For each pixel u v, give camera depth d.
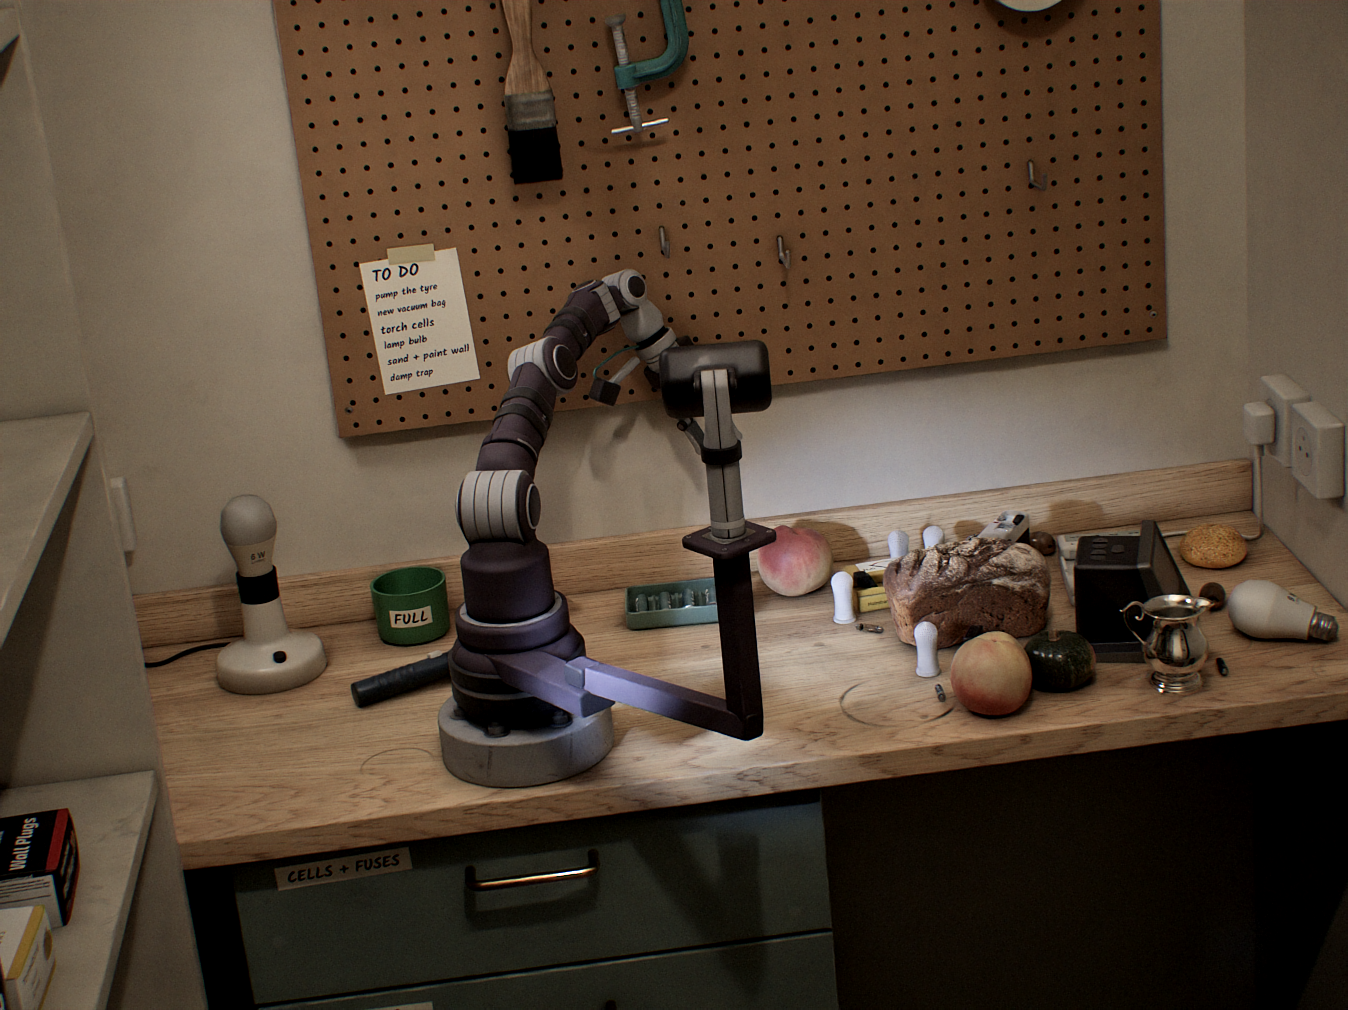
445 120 2.498
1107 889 2.918
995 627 2.456
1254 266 2.632
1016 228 2.596
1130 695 2.322
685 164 2.538
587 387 2.612
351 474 2.645
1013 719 2.297
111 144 2.497
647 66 2.458
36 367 2.009
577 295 2.466
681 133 2.526
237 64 2.481
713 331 2.604
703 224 2.562
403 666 2.483
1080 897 2.918
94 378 2.581
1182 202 2.628
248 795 2.302
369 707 2.466
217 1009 2.858
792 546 2.596
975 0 2.507
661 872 2.319
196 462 2.624
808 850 2.326
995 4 2.510
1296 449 2.472
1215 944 2.959
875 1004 2.943
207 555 2.662
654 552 2.692
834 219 2.574
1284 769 2.748
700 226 2.562
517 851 2.296
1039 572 2.439
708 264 2.577
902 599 2.429
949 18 2.511
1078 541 2.457
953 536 2.720
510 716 2.259
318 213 2.519
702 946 2.358
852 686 2.401
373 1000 2.337
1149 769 2.867
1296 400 2.495
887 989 2.937
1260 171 2.572
